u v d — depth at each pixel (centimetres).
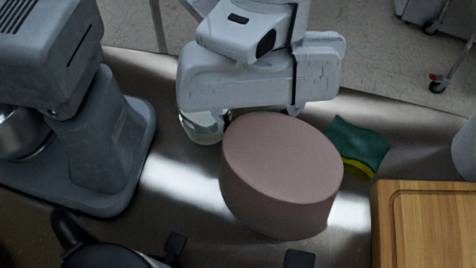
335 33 44.0
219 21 36.2
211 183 62.1
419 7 195.5
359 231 58.6
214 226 58.8
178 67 44.0
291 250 41.1
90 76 44.7
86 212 57.0
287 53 44.6
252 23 35.6
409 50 199.2
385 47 199.3
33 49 32.1
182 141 65.6
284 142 47.5
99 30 42.3
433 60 196.8
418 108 70.0
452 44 204.1
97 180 55.6
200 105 45.3
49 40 33.1
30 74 33.8
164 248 52.9
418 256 52.2
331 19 207.7
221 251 56.9
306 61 44.1
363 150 62.6
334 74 46.3
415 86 187.3
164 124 67.1
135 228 58.2
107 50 75.2
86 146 48.6
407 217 55.2
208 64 40.8
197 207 60.2
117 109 51.9
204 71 41.8
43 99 37.6
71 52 37.3
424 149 65.8
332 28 204.2
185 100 44.1
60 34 34.3
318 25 204.9
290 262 40.4
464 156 60.8
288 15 36.3
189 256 56.4
